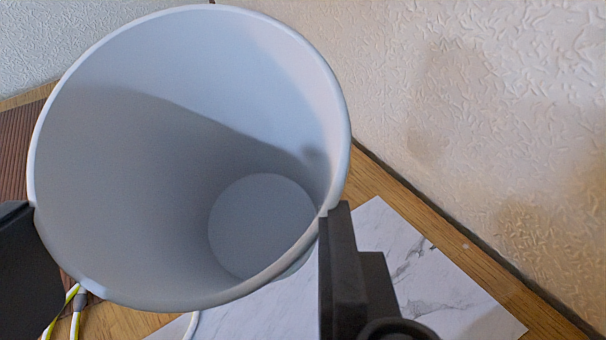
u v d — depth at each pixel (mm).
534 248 404
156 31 117
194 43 124
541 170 352
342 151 96
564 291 397
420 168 508
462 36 357
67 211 108
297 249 90
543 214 374
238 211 202
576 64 284
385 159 571
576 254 363
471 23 342
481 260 437
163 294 101
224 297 88
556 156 333
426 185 514
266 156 190
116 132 131
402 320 62
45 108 107
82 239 107
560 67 295
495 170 399
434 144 461
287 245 195
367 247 465
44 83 895
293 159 180
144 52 121
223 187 204
